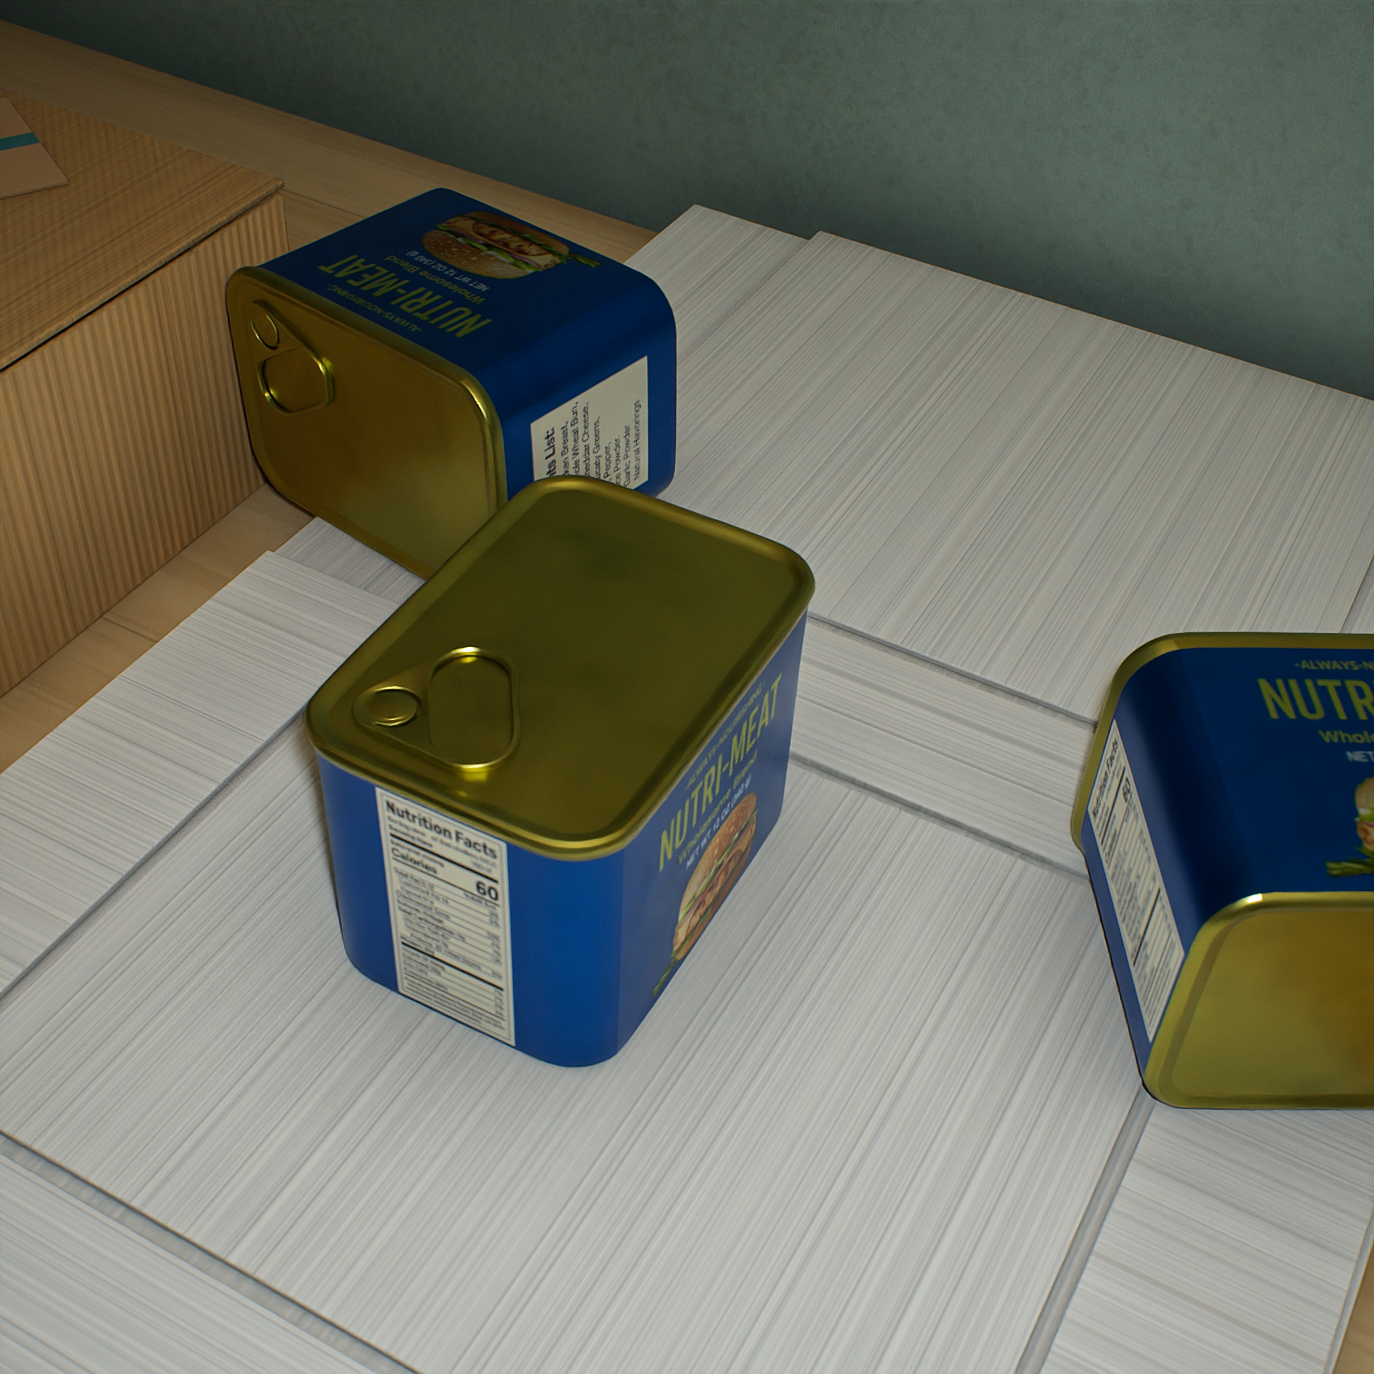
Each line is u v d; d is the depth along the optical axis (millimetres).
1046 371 701
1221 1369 406
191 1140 436
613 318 561
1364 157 668
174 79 915
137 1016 461
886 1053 464
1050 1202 435
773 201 806
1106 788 476
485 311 555
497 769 413
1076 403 686
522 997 440
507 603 455
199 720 540
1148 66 687
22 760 525
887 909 499
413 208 607
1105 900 477
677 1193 432
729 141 799
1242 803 417
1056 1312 417
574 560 469
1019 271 766
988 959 488
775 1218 428
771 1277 417
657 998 469
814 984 479
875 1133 446
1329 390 701
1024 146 731
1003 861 514
